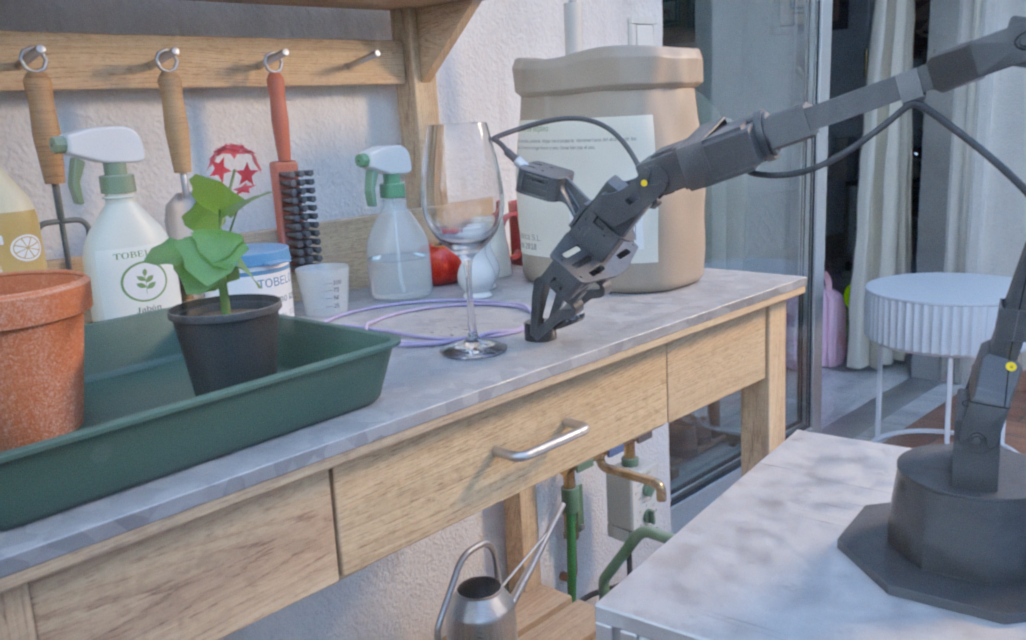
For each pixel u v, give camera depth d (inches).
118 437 24.42
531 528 65.86
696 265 47.77
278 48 47.91
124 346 36.81
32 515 23.41
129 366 36.82
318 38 51.53
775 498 38.25
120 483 24.95
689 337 43.43
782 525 35.88
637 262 46.03
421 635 62.79
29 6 41.18
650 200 33.85
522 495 64.73
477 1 50.09
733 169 31.64
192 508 25.12
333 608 57.13
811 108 31.00
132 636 25.43
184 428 25.85
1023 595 29.80
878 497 37.95
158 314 37.90
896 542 32.95
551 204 48.24
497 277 53.11
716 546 34.46
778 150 32.57
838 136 226.16
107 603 24.81
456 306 46.08
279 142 46.87
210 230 30.12
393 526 31.56
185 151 42.90
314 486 29.06
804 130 31.15
